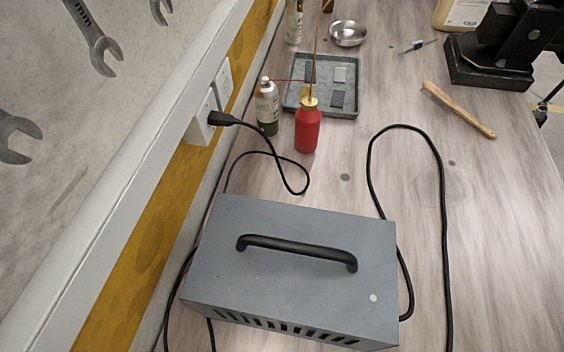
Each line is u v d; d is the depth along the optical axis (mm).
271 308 411
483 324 569
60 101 282
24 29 239
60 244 299
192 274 439
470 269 630
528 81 929
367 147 830
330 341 499
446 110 918
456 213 708
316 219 491
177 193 560
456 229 684
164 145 410
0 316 257
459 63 977
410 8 1297
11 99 238
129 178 349
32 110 256
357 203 725
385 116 903
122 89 364
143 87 405
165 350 539
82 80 303
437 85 988
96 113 329
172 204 547
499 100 944
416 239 670
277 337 557
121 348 455
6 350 245
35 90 256
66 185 304
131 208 357
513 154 814
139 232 453
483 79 952
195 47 505
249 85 948
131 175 351
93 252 304
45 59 260
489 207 718
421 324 569
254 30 903
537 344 549
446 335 558
